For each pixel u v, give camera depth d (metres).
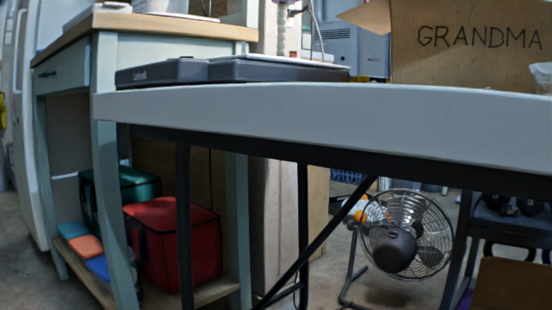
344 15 0.541
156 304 0.840
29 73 1.100
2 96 2.417
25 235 1.557
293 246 1.134
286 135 0.279
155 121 0.400
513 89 0.393
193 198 1.393
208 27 0.784
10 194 2.243
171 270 0.871
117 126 1.381
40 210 1.198
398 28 0.481
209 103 0.333
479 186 0.242
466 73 0.432
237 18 0.934
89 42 0.623
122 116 0.458
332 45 2.889
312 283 1.376
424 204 1.155
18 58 1.183
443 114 0.201
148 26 0.662
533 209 0.703
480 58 0.416
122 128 1.394
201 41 0.811
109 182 0.658
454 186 0.256
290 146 0.353
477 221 0.734
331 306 1.203
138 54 0.687
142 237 0.882
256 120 0.297
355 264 1.538
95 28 0.575
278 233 1.067
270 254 1.048
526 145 0.169
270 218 1.030
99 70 0.610
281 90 0.277
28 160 1.143
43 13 1.094
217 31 0.806
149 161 1.589
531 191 0.215
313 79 0.528
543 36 0.353
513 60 0.387
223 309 1.169
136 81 0.474
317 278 1.417
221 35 0.818
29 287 1.077
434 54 0.456
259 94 0.292
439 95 0.201
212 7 1.201
